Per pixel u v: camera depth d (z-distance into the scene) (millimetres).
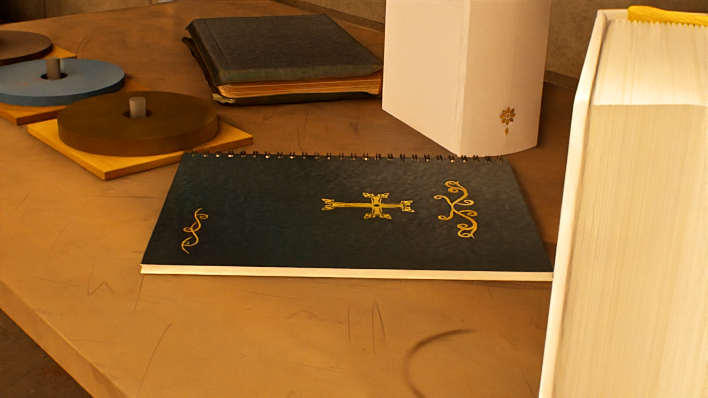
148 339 474
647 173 287
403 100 778
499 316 503
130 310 499
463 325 494
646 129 281
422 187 638
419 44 742
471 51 685
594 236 292
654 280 301
